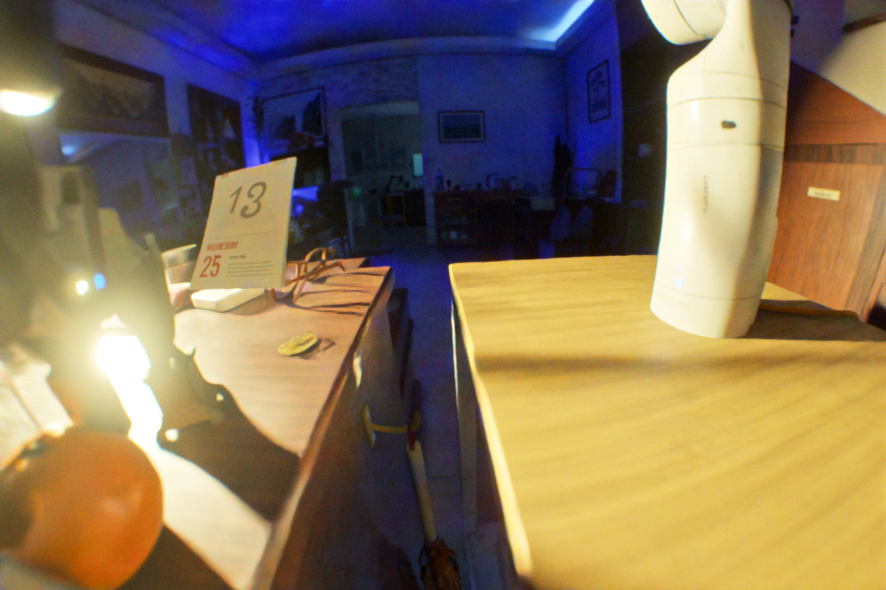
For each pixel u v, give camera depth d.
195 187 2.650
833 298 0.534
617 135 2.864
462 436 0.489
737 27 0.105
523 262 0.403
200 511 0.083
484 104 3.883
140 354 0.196
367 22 2.854
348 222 4.427
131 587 0.050
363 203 8.118
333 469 0.171
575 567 0.071
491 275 0.355
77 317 0.056
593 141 3.387
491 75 3.725
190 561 0.064
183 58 2.114
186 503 0.085
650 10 0.159
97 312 0.075
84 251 0.067
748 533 0.063
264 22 2.368
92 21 1.094
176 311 0.294
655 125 1.486
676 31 0.160
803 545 0.051
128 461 0.064
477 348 0.204
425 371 1.548
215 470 0.103
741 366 0.148
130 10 1.263
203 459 0.107
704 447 0.102
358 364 0.209
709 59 0.129
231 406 0.144
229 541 0.074
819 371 0.124
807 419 0.096
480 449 1.047
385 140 8.038
